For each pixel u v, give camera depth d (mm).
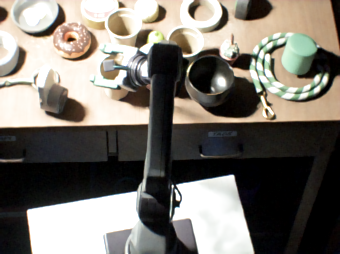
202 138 2176
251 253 2045
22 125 2079
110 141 2202
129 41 2160
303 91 2149
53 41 2181
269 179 2789
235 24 2274
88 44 2184
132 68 1845
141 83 1856
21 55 2194
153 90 1553
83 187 2748
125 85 1861
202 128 2123
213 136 2169
